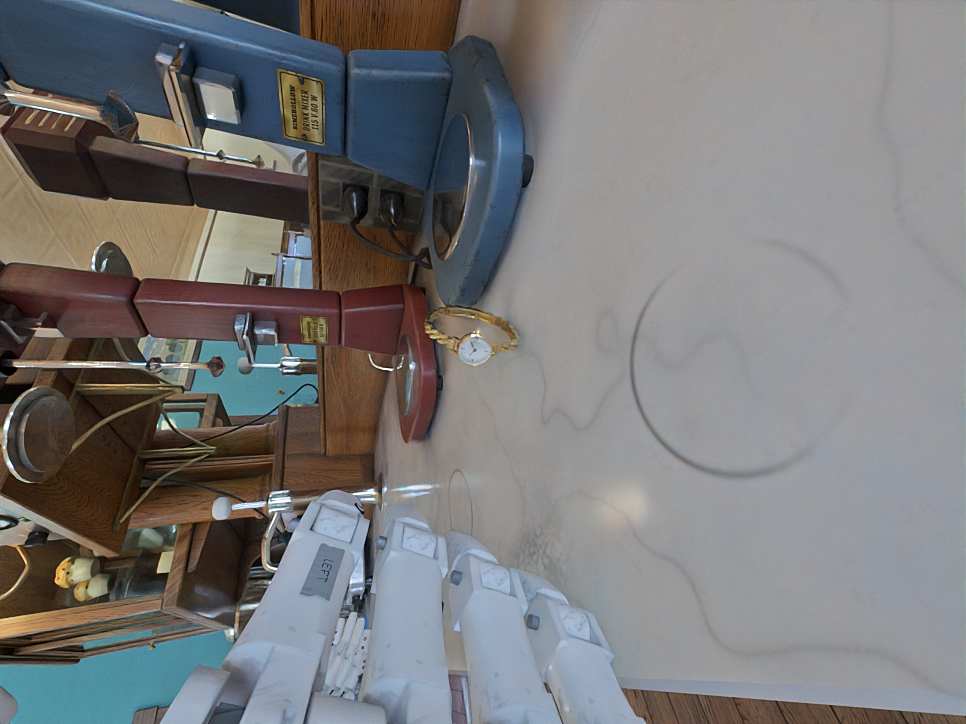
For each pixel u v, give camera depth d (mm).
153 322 409
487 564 96
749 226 106
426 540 93
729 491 111
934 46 74
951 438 71
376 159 322
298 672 50
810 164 93
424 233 490
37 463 491
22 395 479
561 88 195
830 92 89
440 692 57
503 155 211
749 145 106
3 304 357
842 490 86
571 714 72
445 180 289
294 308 439
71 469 657
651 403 138
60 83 245
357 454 1078
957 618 70
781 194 99
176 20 235
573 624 90
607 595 160
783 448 98
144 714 2495
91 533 713
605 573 161
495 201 219
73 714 2423
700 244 120
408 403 430
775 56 100
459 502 348
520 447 235
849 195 86
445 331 395
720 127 114
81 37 229
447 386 387
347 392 819
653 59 139
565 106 191
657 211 136
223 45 244
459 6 352
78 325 393
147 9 232
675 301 129
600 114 166
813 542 92
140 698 2547
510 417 249
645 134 142
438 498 417
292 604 60
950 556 71
